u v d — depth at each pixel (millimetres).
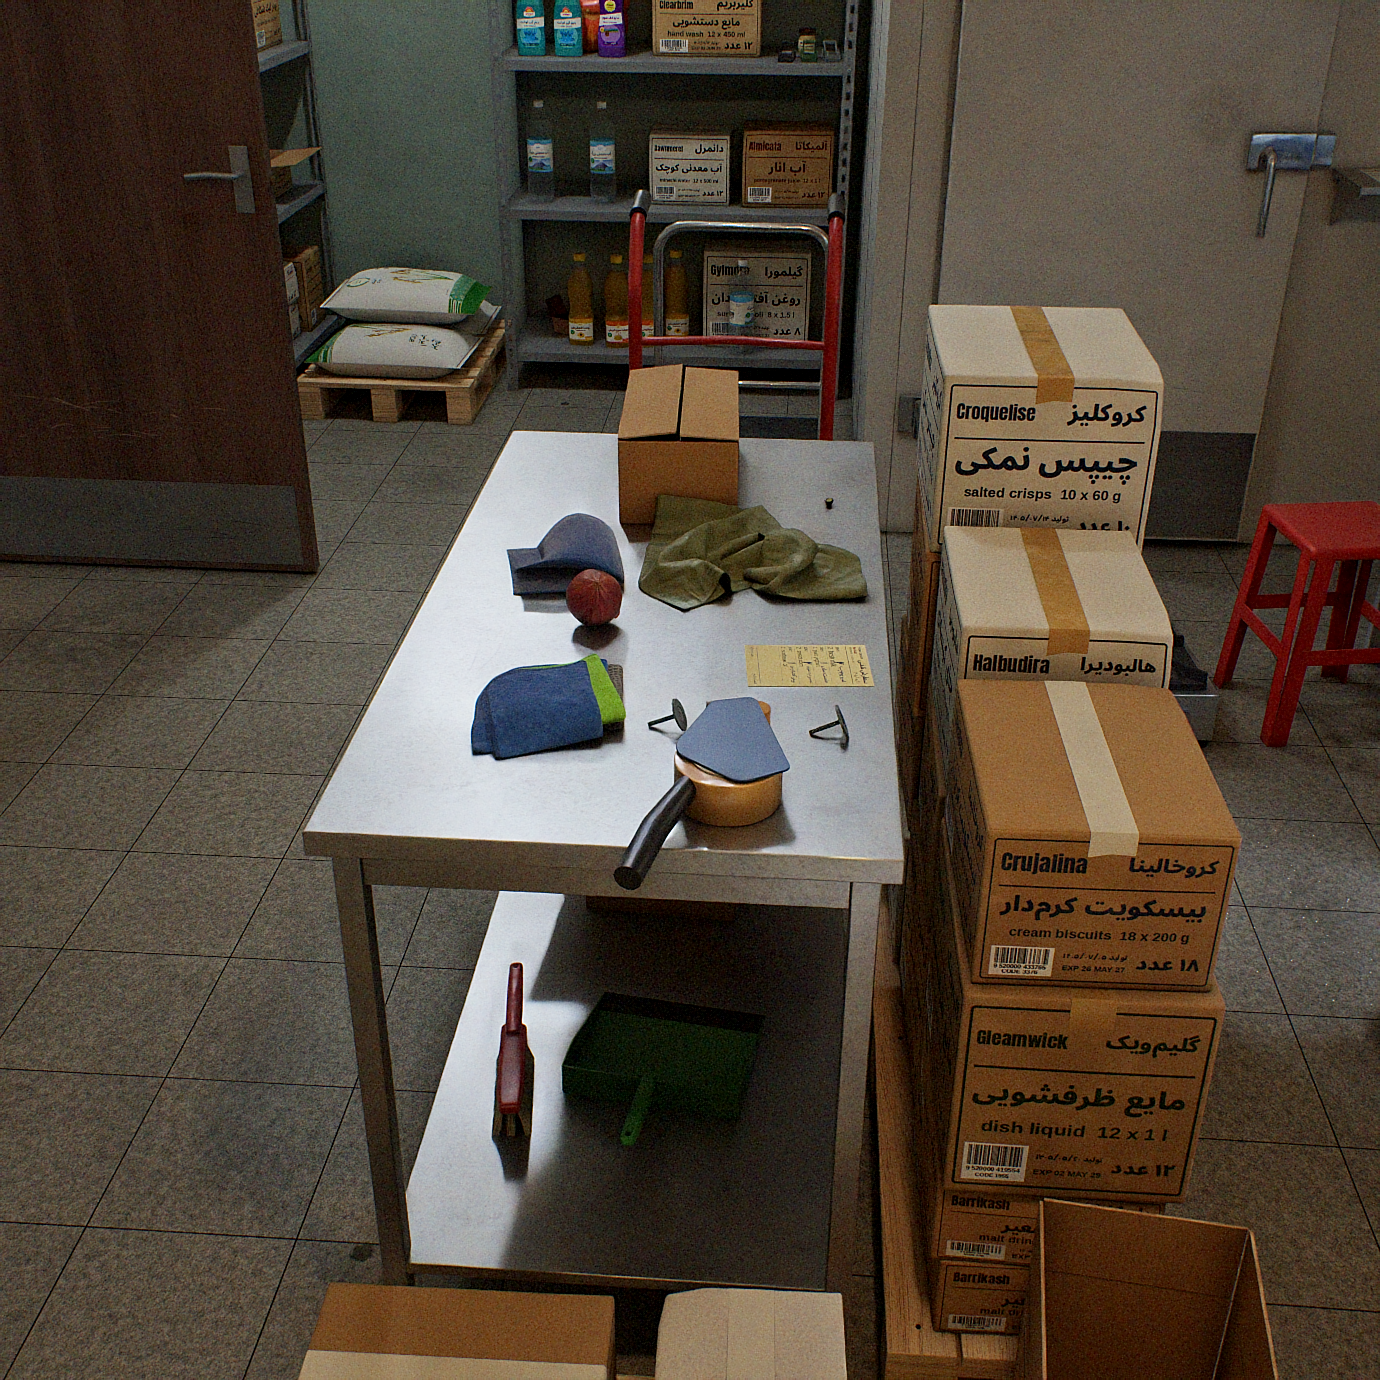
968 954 1715
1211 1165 2327
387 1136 1786
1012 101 3794
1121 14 3686
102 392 3941
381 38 5414
